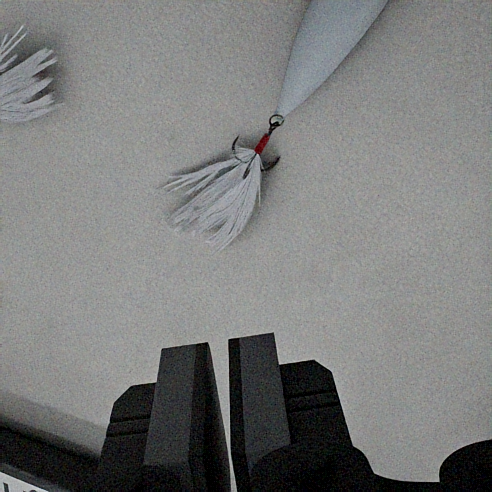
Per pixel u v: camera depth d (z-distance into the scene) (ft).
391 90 0.777
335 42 0.731
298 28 0.779
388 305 0.888
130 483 0.283
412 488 0.293
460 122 0.767
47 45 0.883
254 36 0.799
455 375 0.900
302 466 0.278
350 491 0.268
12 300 1.084
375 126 0.799
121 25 0.842
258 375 0.371
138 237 0.961
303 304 0.925
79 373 1.104
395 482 0.298
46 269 1.036
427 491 0.290
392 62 0.763
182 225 0.919
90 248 0.994
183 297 0.980
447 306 0.863
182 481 0.312
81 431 1.159
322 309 0.920
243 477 0.312
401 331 0.898
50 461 1.158
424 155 0.795
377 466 1.000
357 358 0.934
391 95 0.779
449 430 0.937
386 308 0.891
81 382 1.111
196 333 0.999
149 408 0.385
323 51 0.739
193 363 0.393
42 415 1.174
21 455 1.162
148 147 0.900
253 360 0.386
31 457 1.161
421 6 0.729
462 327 0.869
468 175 0.789
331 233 0.871
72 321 1.062
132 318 1.023
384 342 0.912
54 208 0.985
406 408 0.944
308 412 0.360
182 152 0.888
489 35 0.720
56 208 0.984
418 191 0.815
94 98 0.894
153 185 0.920
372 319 0.903
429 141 0.787
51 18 0.866
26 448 1.174
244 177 0.824
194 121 0.865
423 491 0.290
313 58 0.747
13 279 1.065
